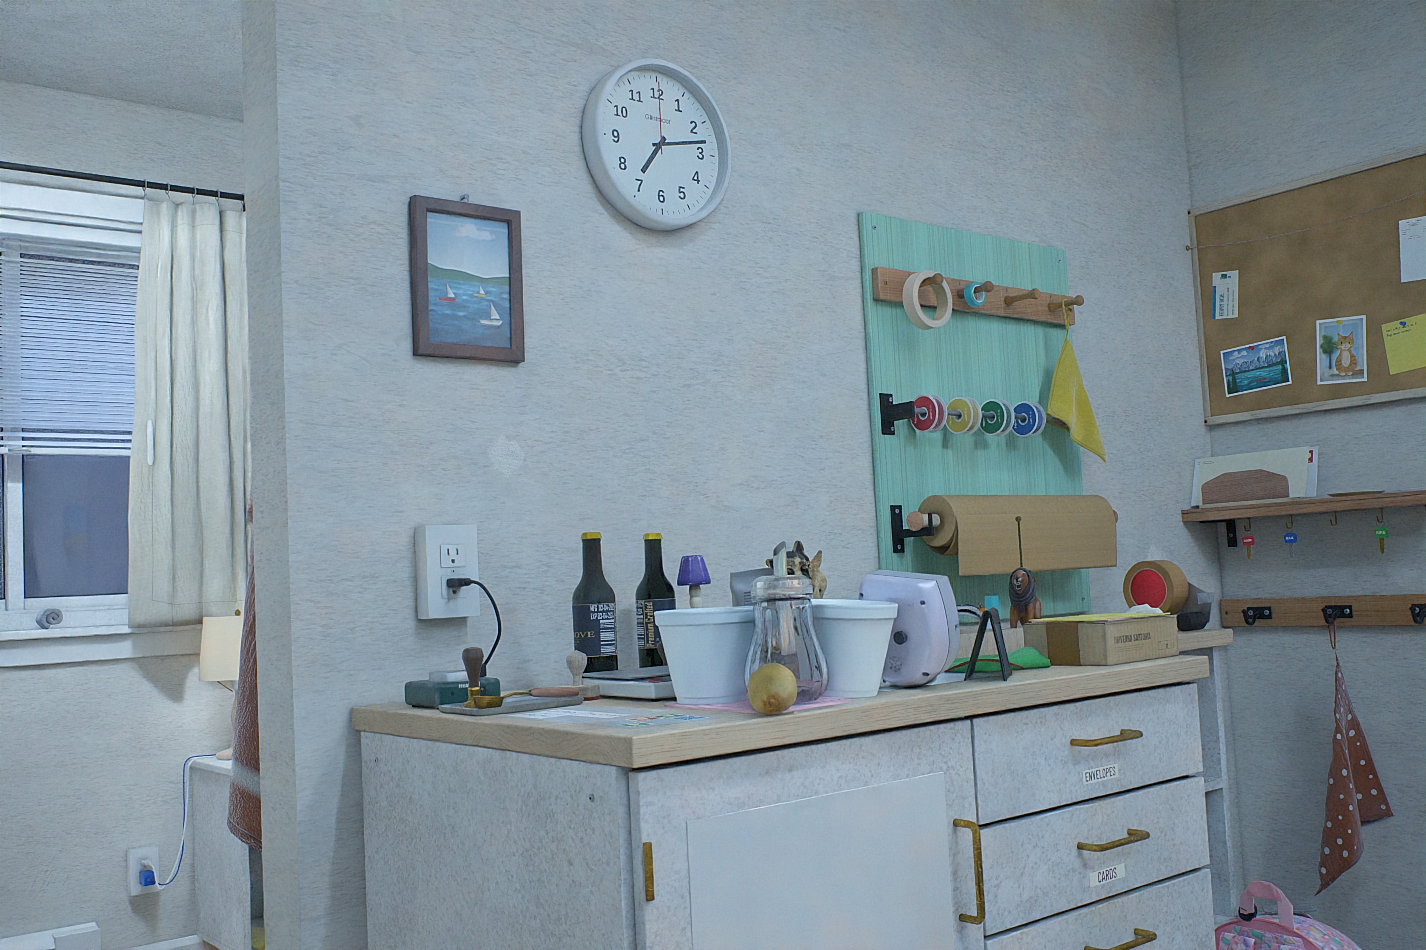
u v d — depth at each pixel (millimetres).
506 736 1325
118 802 3504
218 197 3707
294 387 1614
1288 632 2747
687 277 2014
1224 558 2861
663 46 2025
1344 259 2646
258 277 1679
